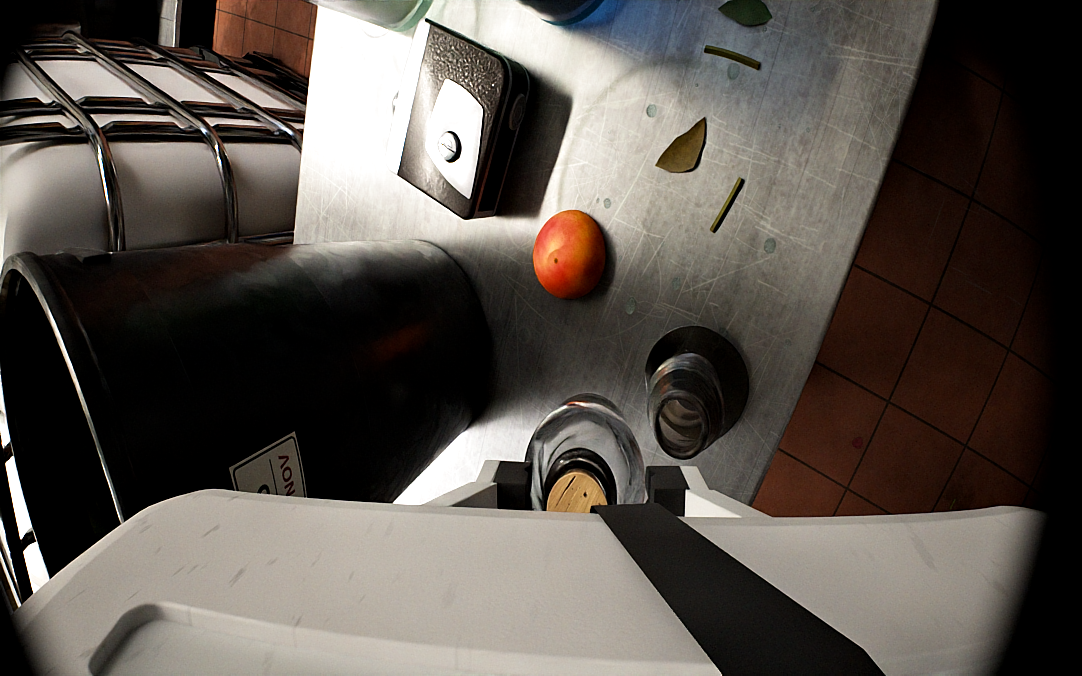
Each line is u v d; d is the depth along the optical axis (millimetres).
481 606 71
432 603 72
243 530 90
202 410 234
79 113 696
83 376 190
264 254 334
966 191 912
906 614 63
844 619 64
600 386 465
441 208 513
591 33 410
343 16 529
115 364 206
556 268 427
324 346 316
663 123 397
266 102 1311
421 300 427
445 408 439
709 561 64
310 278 339
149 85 939
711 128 380
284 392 279
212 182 869
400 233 545
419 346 404
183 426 222
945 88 897
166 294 250
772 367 391
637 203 418
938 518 84
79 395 189
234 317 273
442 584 76
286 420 276
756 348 394
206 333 254
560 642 64
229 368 255
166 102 908
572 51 420
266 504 100
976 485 987
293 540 87
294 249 372
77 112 698
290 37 1716
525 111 435
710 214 393
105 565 77
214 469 231
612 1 397
